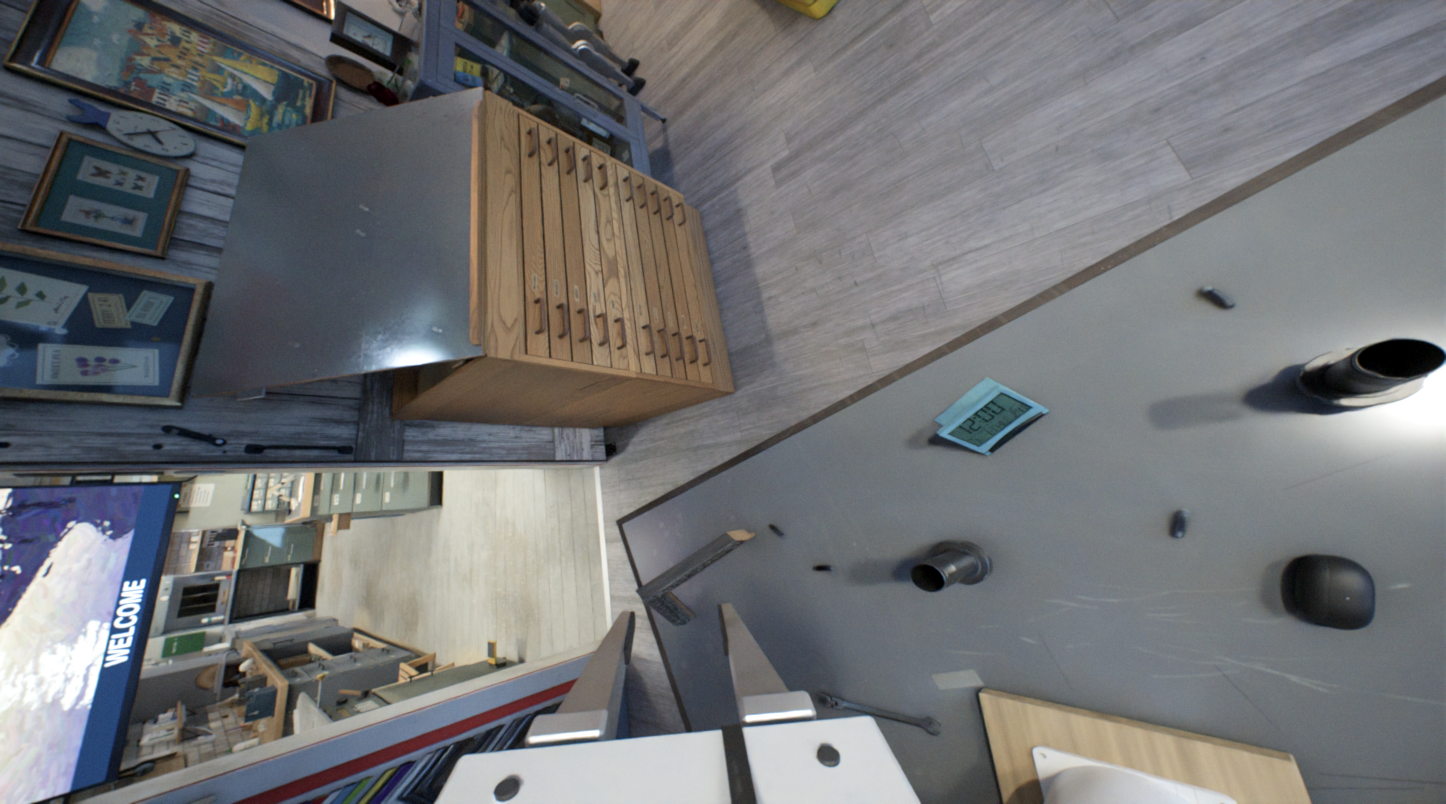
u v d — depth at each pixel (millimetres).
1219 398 405
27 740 1007
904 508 570
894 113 1631
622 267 1689
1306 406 372
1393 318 351
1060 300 493
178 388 1423
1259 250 402
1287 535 370
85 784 1035
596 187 1750
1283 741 357
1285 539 370
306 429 1645
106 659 1110
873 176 1652
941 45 1551
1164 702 401
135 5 1722
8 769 981
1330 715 344
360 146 1521
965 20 1508
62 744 1033
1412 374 297
